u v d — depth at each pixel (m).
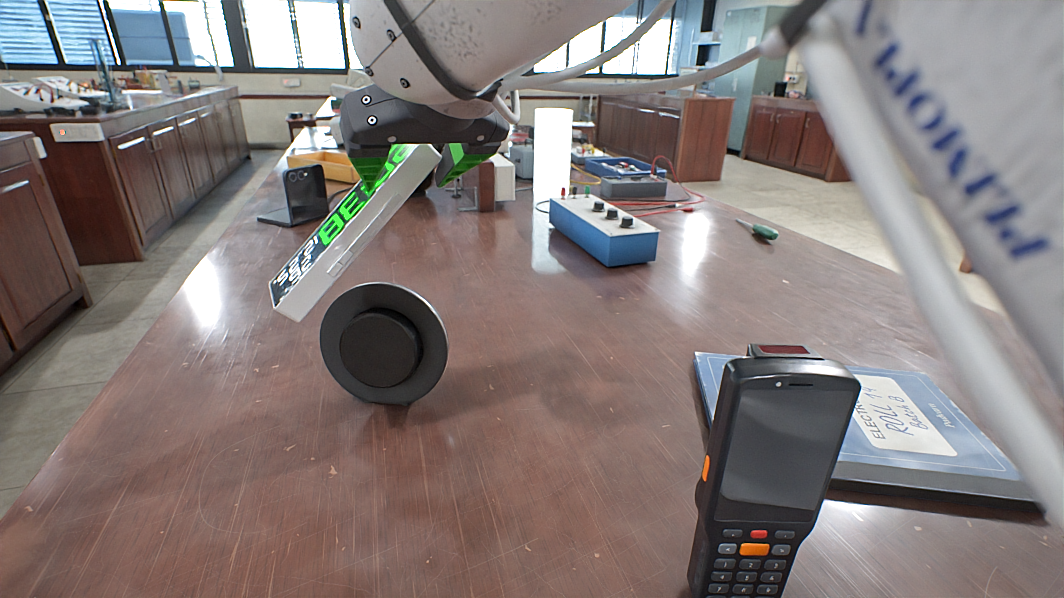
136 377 0.607
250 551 0.398
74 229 3.155
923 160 0.076
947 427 0.534
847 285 0.913
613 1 0.192
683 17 9.489
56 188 3.044
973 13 0.061
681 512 0.442
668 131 5.953
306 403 0.569
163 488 0.454
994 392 0.071
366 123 0.347
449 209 1.316
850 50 0.081
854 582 0.385
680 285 0.896
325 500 0.445
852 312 0.812
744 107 7.387
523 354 0.674
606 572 0.388
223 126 5.520
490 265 0.964
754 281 0.921
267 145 7.366
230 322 0.737
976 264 0.077
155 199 3.612
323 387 0.597
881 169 0.075
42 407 1.959
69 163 3.014
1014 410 0.070
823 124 6.065
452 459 0.494
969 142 0.067
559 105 8.380
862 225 4.486
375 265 0.951
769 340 0.723
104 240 3.226
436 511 0.437
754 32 7.045
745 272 0.960
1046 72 0.058
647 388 0.610
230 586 0.372
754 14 7.007
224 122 5.576
